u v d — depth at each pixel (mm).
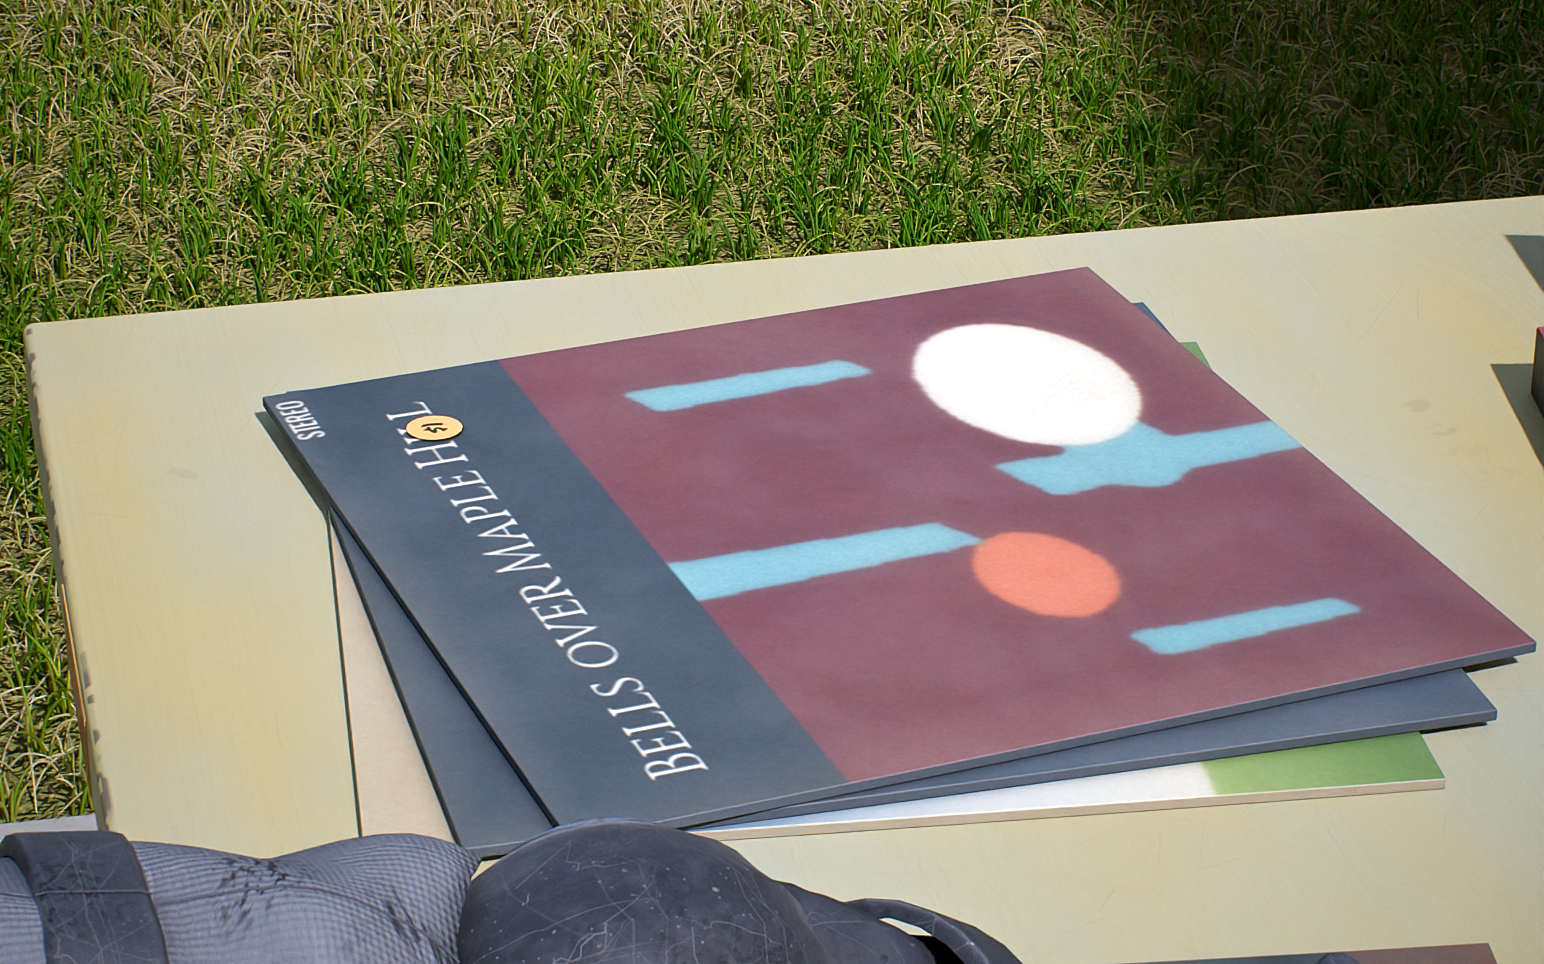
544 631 1247
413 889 543
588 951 537
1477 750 1208
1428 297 1512
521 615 1256
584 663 1229
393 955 531
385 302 1500
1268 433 1378
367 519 1314
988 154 3660
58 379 1437
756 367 1423
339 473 1345
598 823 564
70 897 520
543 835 565
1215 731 1202
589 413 1388
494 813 1156
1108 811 1173
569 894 544
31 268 3421
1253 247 1554
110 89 3826
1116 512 1323
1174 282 1522
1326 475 1349
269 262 3441
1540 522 1345
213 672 1245
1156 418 1388
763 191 3543
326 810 1172
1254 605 1266
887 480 1343
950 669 1227
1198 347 1460
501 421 1382
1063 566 1289
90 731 1215
